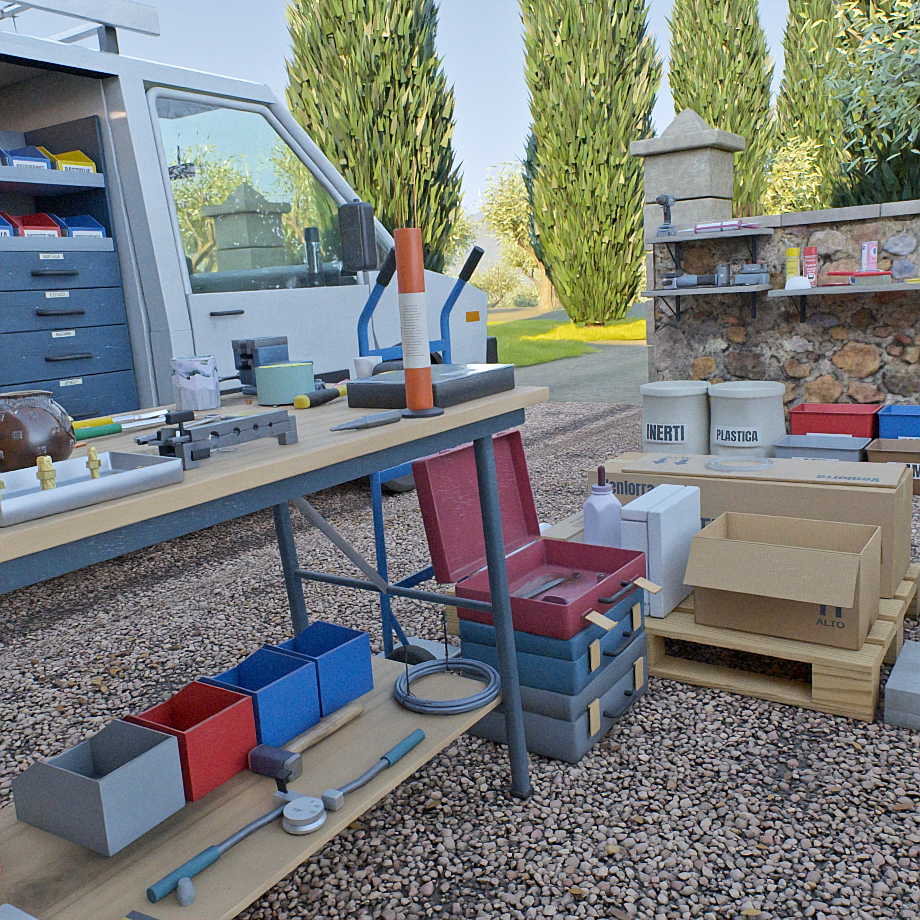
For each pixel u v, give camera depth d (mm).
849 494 2436
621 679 2146
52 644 2883
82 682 2565
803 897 1534
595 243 14405
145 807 1428
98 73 3175
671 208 5598
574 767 1966
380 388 1573
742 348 4870
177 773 1480
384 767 1552
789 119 22532
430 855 1705
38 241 3123
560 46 13813
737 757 1982
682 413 4611
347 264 4007
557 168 14217
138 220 3304
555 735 1978
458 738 2112
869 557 2171
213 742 1535
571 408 7217
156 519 1040
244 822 1440
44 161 3139
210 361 1715
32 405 1102
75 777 1382
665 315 5077
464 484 2222
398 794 1900
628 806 1809
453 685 1874
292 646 2004
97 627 3012
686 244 4928
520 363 10822
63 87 3378
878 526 2287
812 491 2489
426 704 1748
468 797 1882
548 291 24454
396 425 1380
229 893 1274
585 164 14022
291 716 1689
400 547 3683
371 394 1586
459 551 2175
